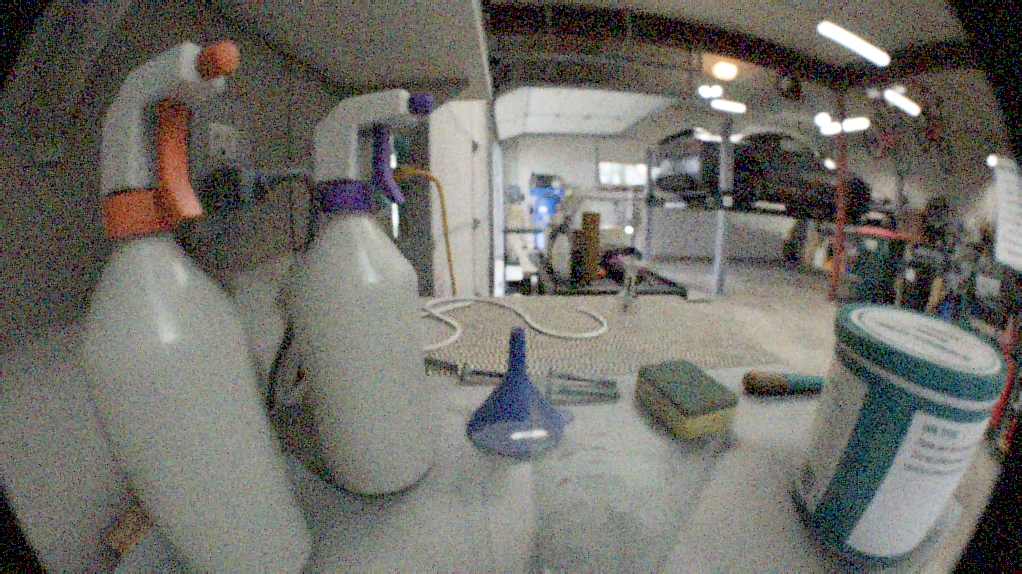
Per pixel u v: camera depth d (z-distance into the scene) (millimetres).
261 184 217
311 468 232
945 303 2340
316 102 438
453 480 233
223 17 224
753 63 3134
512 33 3242
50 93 74
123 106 79
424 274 798
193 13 185
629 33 3020
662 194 6896
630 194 6824
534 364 425
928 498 71
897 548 80
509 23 3167
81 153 120
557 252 1165
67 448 101
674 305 662
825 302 3624
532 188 6820
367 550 167
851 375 136
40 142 78
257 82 304
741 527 163
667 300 700
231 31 242
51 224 103
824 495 137
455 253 1475
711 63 3964
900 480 89
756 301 3794
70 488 92
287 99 367
